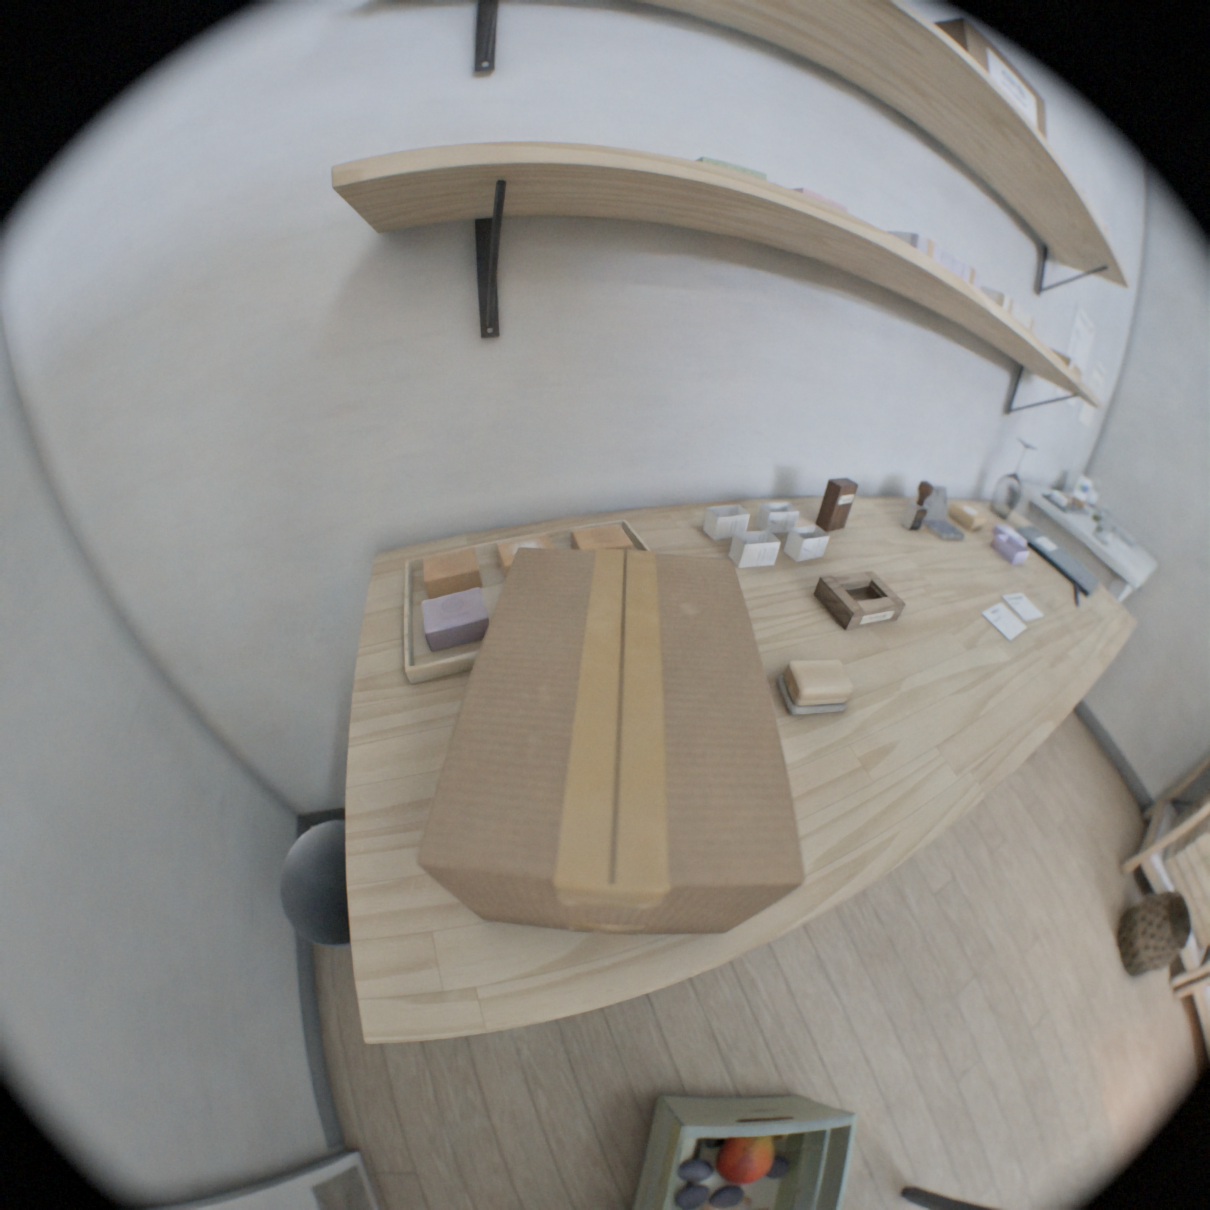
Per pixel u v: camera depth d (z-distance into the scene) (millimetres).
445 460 521
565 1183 434
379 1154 425
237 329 295
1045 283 417
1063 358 412
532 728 208
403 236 302
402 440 481
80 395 216
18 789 175
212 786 631
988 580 573
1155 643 813
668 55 169
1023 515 909
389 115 179
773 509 621
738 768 193
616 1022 726
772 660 425
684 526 614
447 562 481
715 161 215
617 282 413
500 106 208
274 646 613
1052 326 510
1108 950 529
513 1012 206
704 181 194
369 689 388
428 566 476
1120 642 474
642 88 210
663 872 158
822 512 620
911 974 721
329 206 241
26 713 213
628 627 260
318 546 534
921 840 278
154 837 421
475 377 456
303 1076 473
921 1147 361
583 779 189
